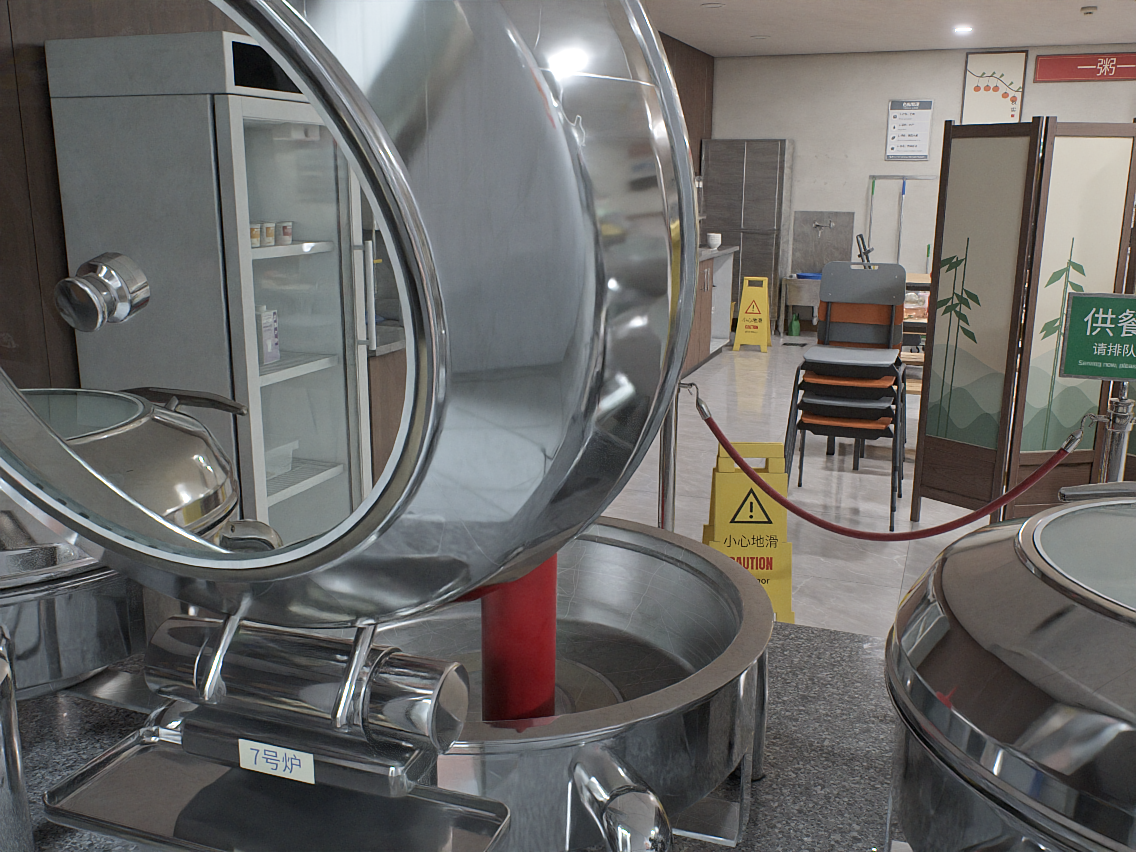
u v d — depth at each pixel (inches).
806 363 174.20
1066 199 153.46
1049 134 150.34
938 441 170.64
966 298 163.52
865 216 380.52
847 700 42.14
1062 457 103.47
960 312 164.66
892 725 40.24
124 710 40.97
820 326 186.54
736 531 132.37
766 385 292.06
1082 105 348.17
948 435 169.42
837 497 189.68
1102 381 161.33
